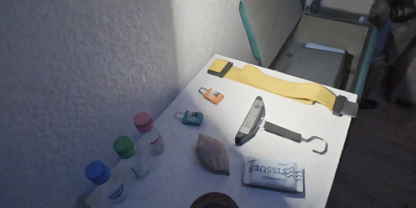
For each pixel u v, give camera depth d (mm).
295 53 1029
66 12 337
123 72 467
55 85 359
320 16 1070
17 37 296
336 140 499
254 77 623
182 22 572
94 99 429
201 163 496
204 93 627
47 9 315
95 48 396
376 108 1582
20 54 305
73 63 372
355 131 1485
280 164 452
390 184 1254
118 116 494
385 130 1468
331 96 561
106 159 504
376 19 1367
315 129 522
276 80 622
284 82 614
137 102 530
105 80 436
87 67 395
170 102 642
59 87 365
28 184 372
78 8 350
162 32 524
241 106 586
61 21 335
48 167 393
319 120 536
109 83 446
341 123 525
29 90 329
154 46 517
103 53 413
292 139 511
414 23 1117
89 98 419
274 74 647
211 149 465
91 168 389
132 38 458
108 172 400
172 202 449
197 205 411
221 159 464
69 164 427
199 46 674
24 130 341
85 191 482
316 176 453
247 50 1007
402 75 1425
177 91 654
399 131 1453
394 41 1207
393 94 1513
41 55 328
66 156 416
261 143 513
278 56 1076
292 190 431
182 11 559
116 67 448
